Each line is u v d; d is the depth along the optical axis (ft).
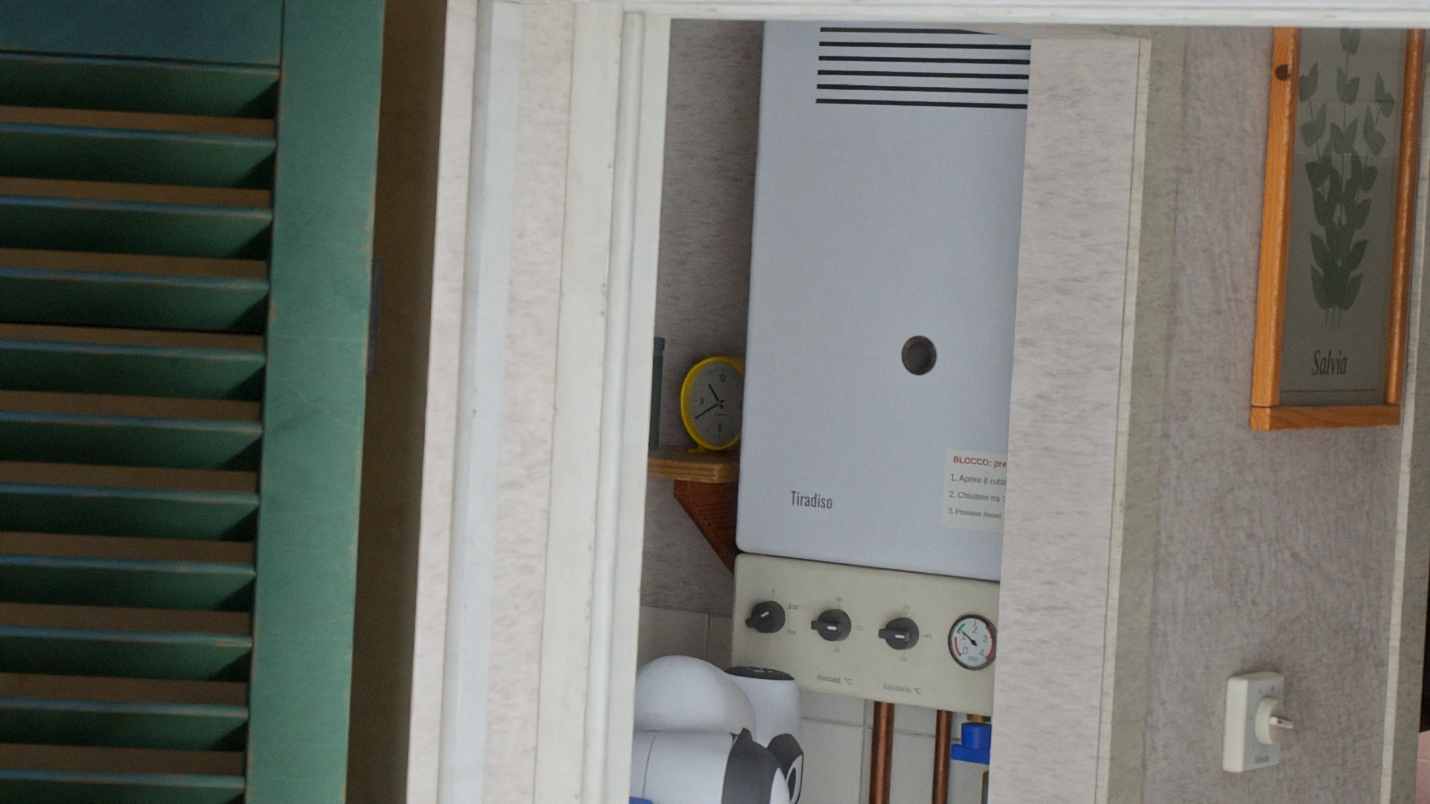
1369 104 11.730
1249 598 11.345
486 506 7.657
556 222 7.874
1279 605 11.529
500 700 7.826
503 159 7.623
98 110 7.347
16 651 7.321
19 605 8.219
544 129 7.815
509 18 7.606
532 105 7.774
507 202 7.644
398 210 7.588
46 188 8.165
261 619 7.311
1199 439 10.984
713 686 10.353
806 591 12.273
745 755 10.069
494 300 7.630
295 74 7.265
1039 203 10.673
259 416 7.395
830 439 12.201
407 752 7.581
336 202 7.283
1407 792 12.377
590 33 7.847
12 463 8.230
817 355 12.228
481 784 7.709
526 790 7.926
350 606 7.323
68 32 7.228
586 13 7.853
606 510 7.830
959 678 11.936
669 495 13.736
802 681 12.284
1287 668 11.610
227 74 7.261
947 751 12.780
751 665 12.402
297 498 7.305
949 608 11.956
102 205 7.252
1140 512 10.613
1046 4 6.826
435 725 7.645
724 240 13.588
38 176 7.339
